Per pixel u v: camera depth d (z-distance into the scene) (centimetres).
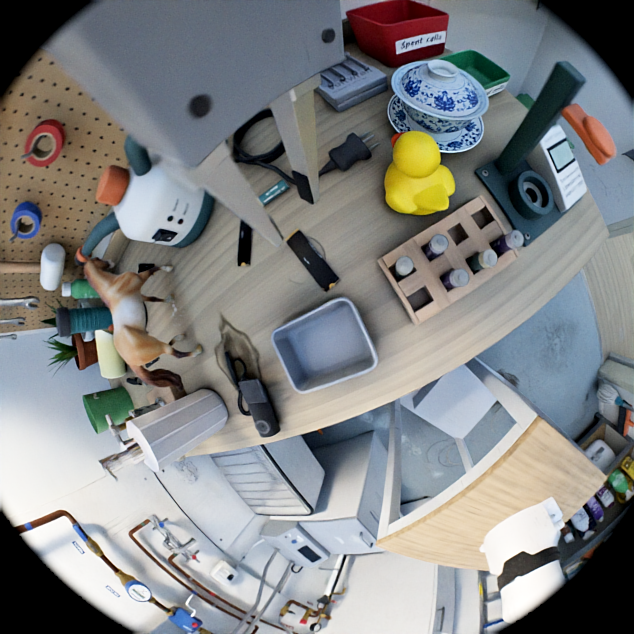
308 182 13.3
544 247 15.2
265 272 26.4
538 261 15.7
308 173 12.4
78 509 15.6
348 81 18.5
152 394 33.2
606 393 40.6
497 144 15.9
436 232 17.9
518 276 16.8
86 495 21.3
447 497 22.5
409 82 12.4
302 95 6.9
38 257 19.6
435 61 9.7
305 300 24.8
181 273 31.9
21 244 14.0
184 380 33.1
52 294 28.7
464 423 71.2
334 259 23.5
